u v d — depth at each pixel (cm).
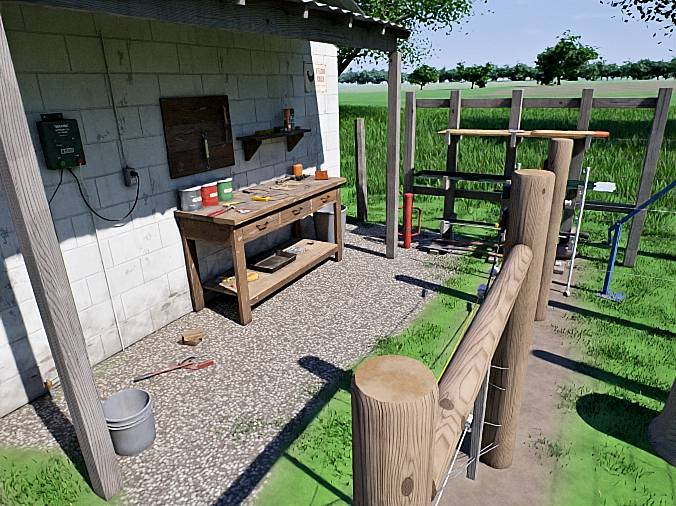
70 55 247.0
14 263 238.4
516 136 396.5
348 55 2080.3
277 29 250.5
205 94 337.3
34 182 147.0
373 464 58.6
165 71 303.1
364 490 61.5
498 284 133.6
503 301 123.7
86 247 273.1
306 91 452.1
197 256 355.8
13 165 140.7
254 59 378.4
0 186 226.9
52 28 236.6
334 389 260.5
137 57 283.2
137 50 282.4
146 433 218.5
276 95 411.7
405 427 55.3
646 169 387.8
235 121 369.9
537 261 167.2
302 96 448.3
